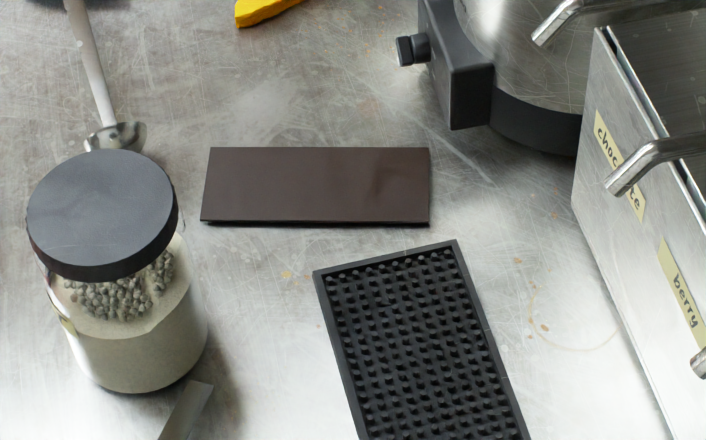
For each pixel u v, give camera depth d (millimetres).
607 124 810
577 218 922
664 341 789
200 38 1074
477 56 929
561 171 966
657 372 814
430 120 1004
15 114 1027
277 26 1080
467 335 874
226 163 974
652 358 819
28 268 926
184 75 1047
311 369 863
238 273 917
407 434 821
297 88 1032
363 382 853
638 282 816
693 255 710
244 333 884
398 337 875
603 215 860
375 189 952
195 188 969
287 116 1012
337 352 862
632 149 773
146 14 1097
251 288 908
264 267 919
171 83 1041
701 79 747
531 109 929
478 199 952
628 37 772
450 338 866
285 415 841
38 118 1023
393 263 908
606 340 869
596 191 864
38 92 1042
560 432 825
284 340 879
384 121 1005
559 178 962
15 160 995
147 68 1054
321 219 936
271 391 853
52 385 861
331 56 1054
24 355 877
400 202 943
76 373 867
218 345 878
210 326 888
